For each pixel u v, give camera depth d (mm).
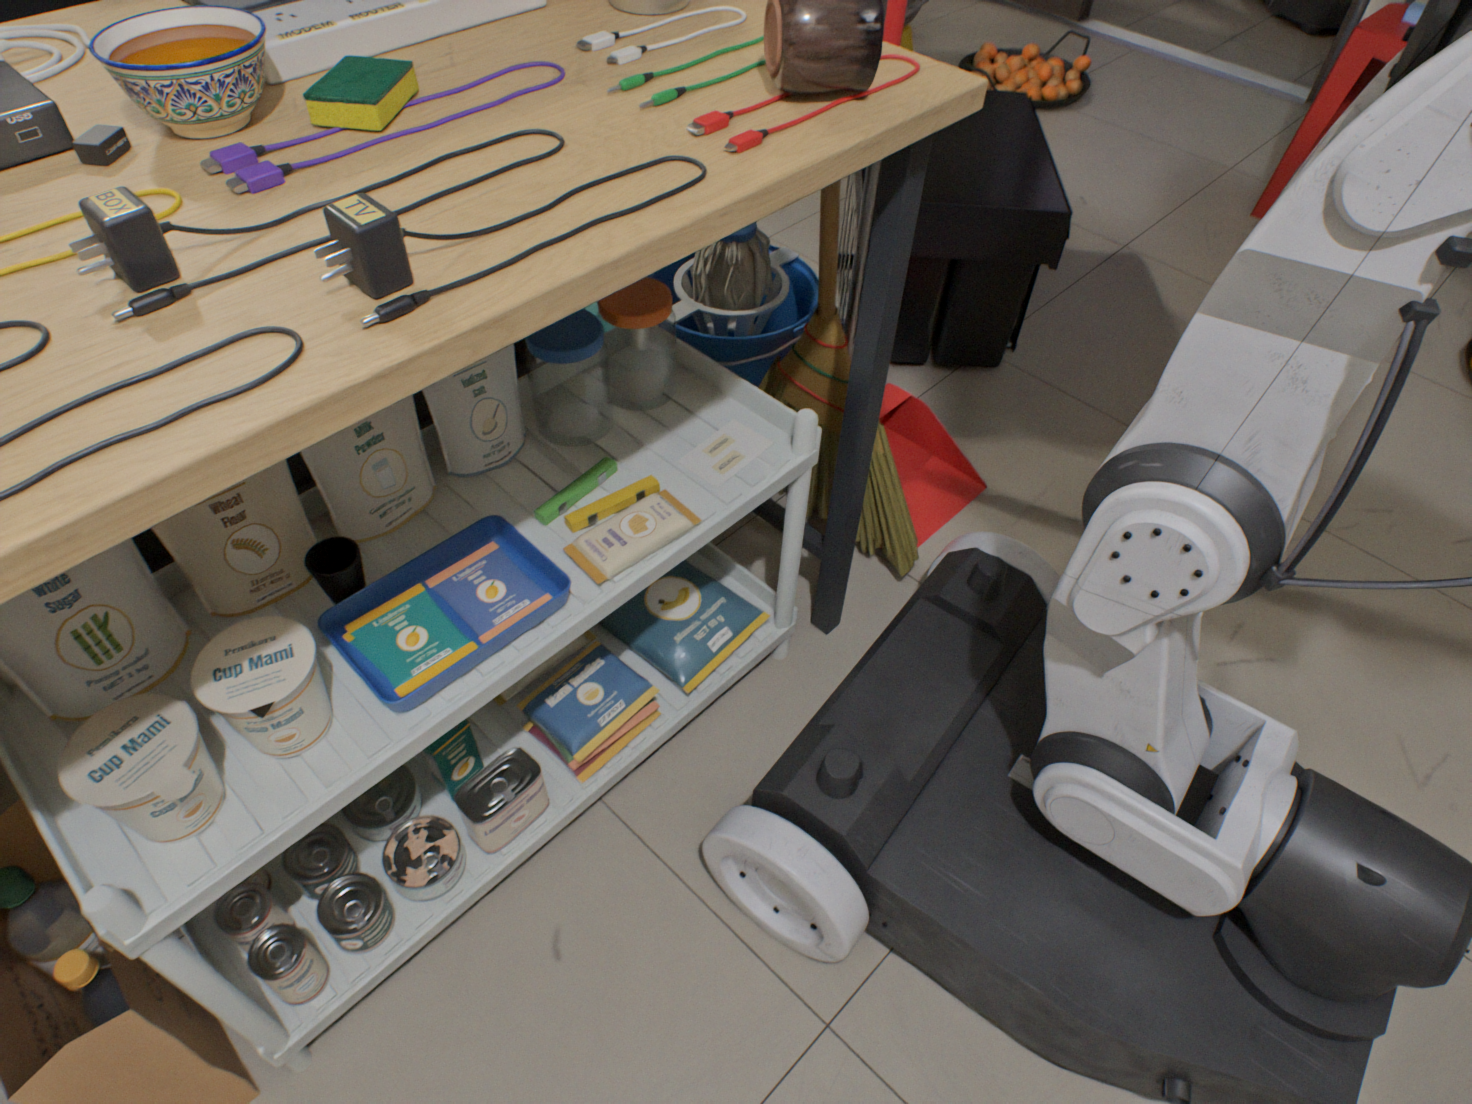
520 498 1006
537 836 1096
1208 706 961
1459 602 1485
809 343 1248
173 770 676
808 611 1430
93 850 731
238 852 738
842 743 1035
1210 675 1373
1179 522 645
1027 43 3057
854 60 733
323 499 978
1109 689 849
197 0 865
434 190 655
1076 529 1566
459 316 554
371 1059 998
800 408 1359
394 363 524
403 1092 978
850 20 716
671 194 657
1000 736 1097
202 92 654
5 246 592
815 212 2254
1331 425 587
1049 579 1248
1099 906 964
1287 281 534
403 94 733
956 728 1086
